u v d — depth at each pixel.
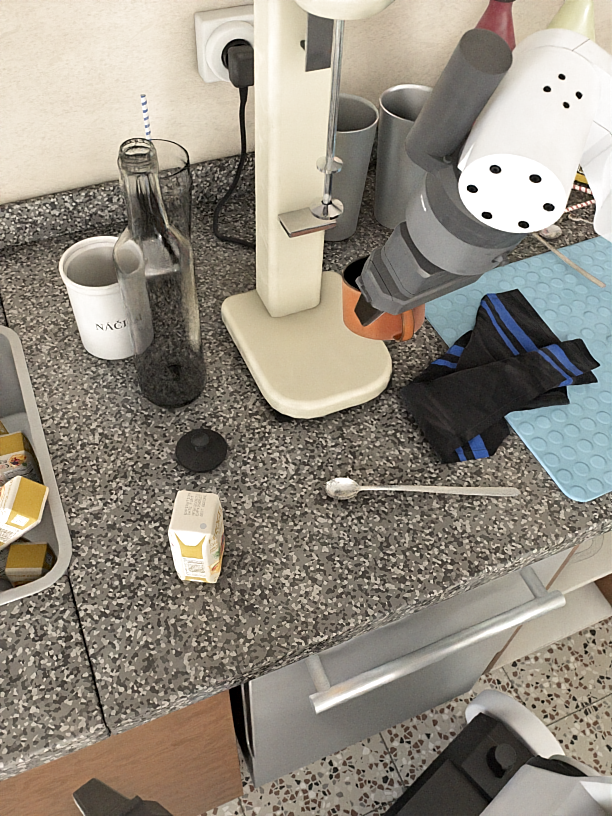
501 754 1.193
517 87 0.439
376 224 1.013
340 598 0.668
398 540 0.708
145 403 0.802
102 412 0.792
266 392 0.784
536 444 0.781
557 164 0.414
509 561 0.699
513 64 0.458
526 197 0.433
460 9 0.975
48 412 0.790
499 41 0.433
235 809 1.350
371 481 0.749
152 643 0.636
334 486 0.738
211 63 0.847
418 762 1.412
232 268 0.946
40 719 0.593
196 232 0.989
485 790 1.192
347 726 1.232
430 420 0.779
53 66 0.821
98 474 0.743
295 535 0.707
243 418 0.794
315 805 1.359
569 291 0.935
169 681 0.616
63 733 0.587
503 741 1.241
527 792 0.795
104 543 0.695
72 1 0.779
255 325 0.835
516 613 0.885
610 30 1.103
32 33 0.787
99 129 0.900
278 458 0.763
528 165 0.411
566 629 1.469
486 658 1.271
